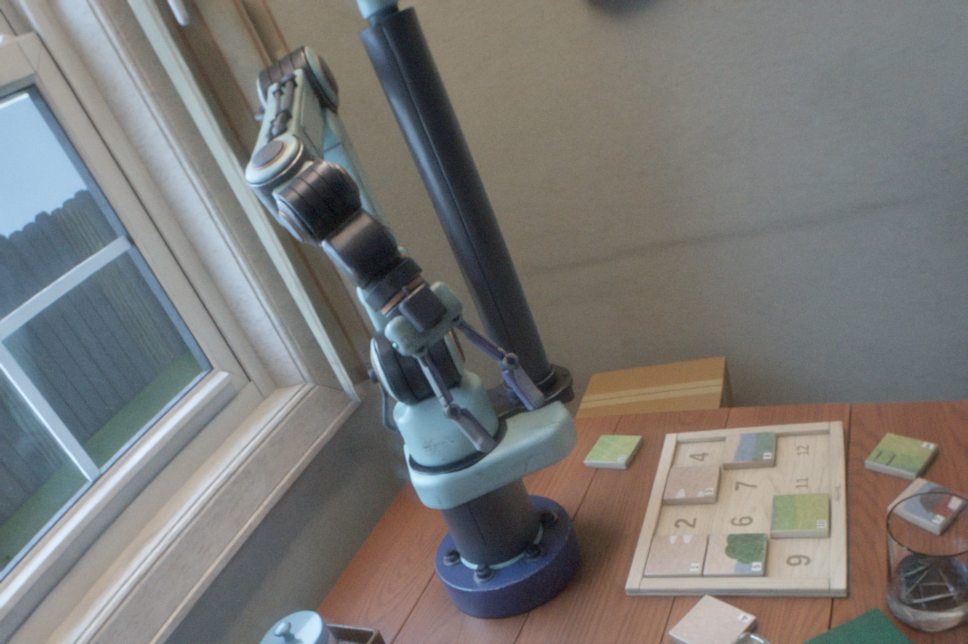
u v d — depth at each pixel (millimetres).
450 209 602
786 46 854
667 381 1247
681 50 914
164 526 875
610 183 1129
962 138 840
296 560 1048
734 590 684
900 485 689
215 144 747
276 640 817
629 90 991
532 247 1296
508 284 654
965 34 768
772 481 770
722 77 918
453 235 624
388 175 1128
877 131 880
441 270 1278
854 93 859
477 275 647
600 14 922
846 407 809
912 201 924
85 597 836
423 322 458
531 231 1269
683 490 806
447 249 1288
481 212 606
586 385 1495
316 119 542
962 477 658
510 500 752
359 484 1146
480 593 789
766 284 1140
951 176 877
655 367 1298
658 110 996
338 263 467
